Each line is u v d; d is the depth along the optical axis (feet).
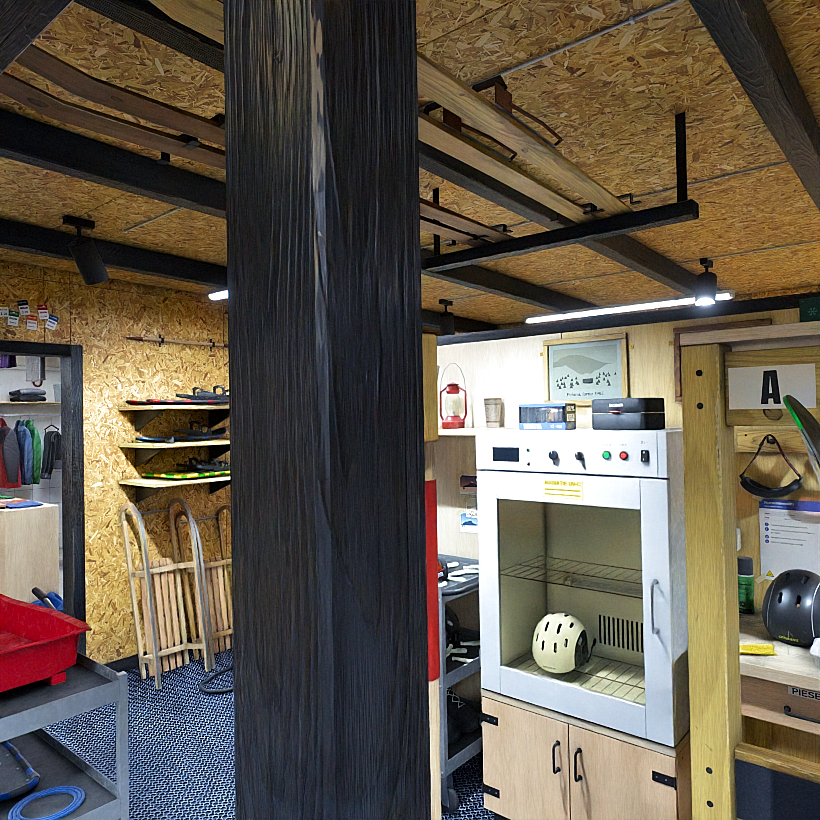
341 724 1.262
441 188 8.620
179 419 14.898
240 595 1.418
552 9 4.913
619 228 6.890
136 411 14.014
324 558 1.251
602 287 14.938
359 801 1.295
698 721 2.559
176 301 14.910
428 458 1.690
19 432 24.756
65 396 13.240
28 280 12.515
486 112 4.605
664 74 5.837
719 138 7.156
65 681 6.146
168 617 13.935
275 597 1.339
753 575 7.574
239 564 1.420
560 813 7.614
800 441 7.455
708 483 2.534
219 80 5.893
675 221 6.618
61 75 4.049
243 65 1.408
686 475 2.588
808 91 6.152
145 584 13.050
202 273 12.345
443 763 8.510
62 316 12.980
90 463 13.334
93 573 13.329
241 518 1.415
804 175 7.214
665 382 8.511
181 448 14.920
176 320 14.899
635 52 5.489
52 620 6.599
